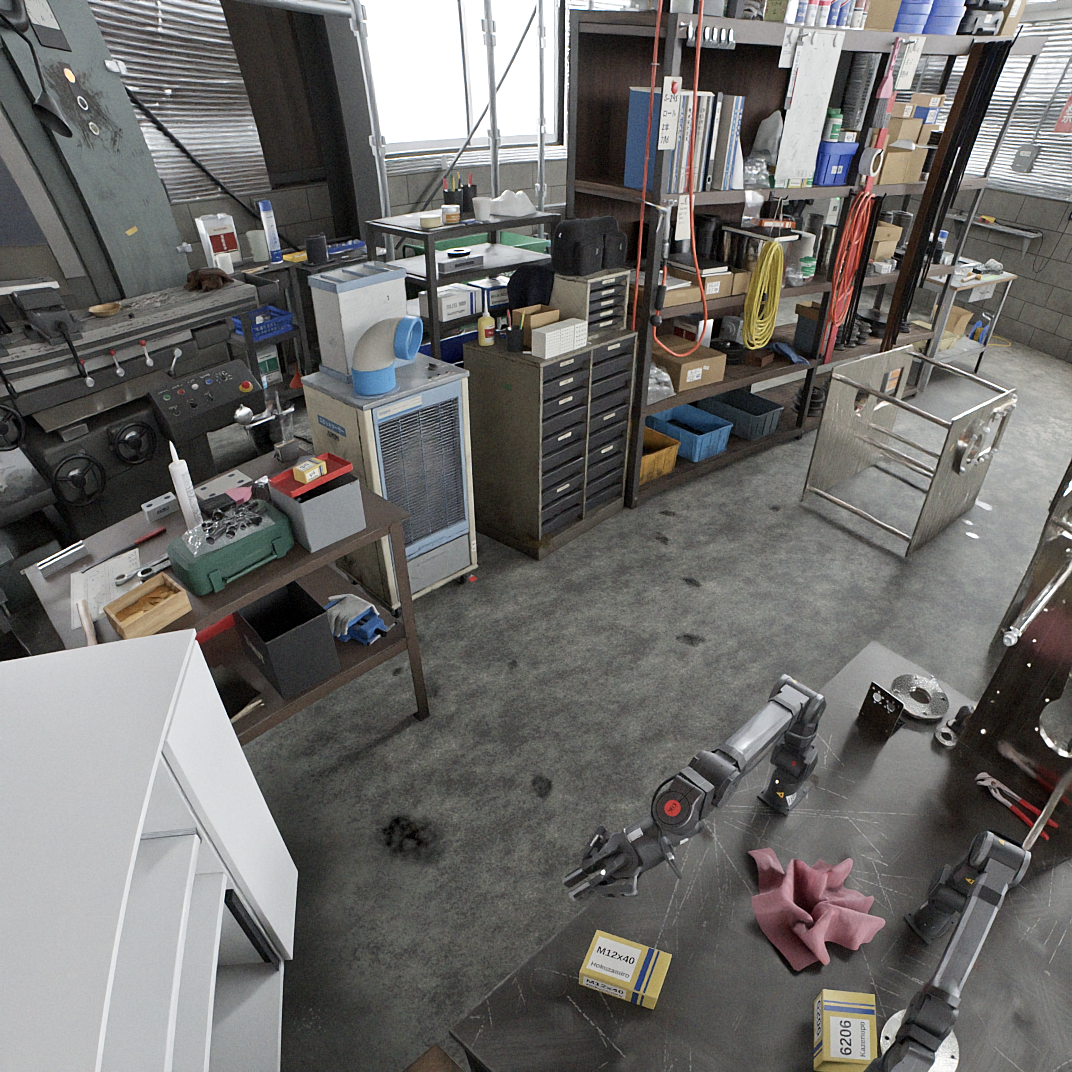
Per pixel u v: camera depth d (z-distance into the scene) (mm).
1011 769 1725
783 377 4860
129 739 1155
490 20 3318
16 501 2683
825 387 4307
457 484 2681
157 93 3353
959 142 3105
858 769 1727
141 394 2704
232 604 1759
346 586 2468
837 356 3852
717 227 3008
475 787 2439
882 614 3122
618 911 1475
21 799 1068
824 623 3049
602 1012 1348
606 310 2644
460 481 2645
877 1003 1373
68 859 1005
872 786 1698
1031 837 1549
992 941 1460
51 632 2889
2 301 2764
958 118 3070
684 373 3176
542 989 1370
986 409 3058
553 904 2194
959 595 3274
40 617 2956
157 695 1219
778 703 1243
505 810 2389
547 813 2389
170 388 2684
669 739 2602
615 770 2507
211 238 3385
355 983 2011
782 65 2291
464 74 4288
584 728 2614
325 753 2501
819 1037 1248
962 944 1079
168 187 3569
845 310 3465
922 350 4889
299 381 4136
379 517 1965
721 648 2907
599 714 2658
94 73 2599
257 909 1654
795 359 3670
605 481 3260
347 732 2562
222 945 1740
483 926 2140
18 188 2612
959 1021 1351
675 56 2004
